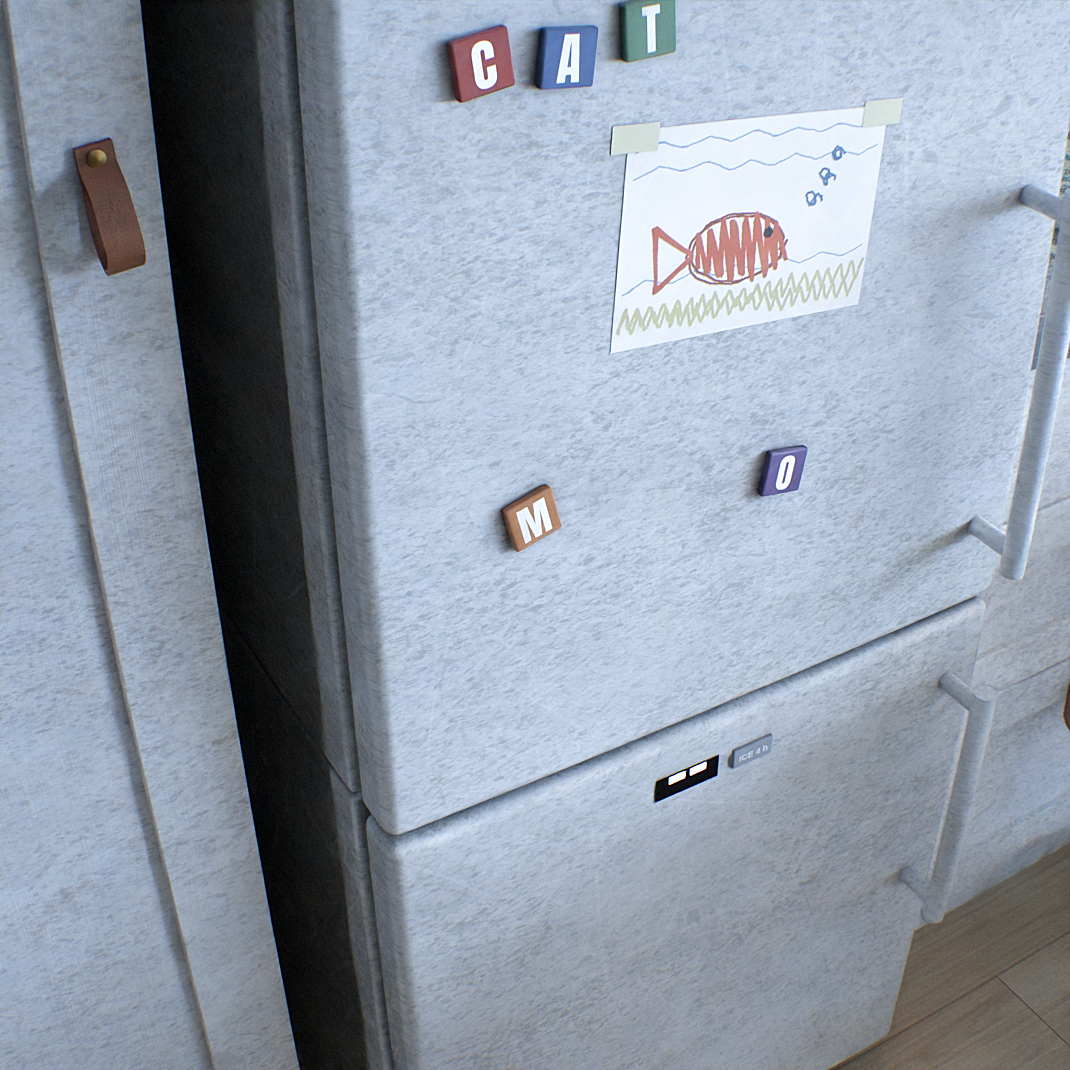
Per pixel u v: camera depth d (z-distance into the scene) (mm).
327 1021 1508
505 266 906
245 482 1152
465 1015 1260
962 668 1389
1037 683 1620
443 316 901
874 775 1401
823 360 1088
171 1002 1214
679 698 1193
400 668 1024
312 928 1425
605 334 972
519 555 1029
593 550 1063
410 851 1123
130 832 1102
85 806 1068
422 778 1088
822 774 1353
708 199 959
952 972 1849
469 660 1054
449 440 950
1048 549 1499
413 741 1065
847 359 1100
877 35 962
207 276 1086
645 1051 1442
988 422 1226
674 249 965
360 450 921
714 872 1342
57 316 867
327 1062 1581
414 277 877
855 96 979
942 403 1182
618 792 1212
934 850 1703
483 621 1042
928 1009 1802
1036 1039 1755
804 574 1197
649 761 1213
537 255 914
